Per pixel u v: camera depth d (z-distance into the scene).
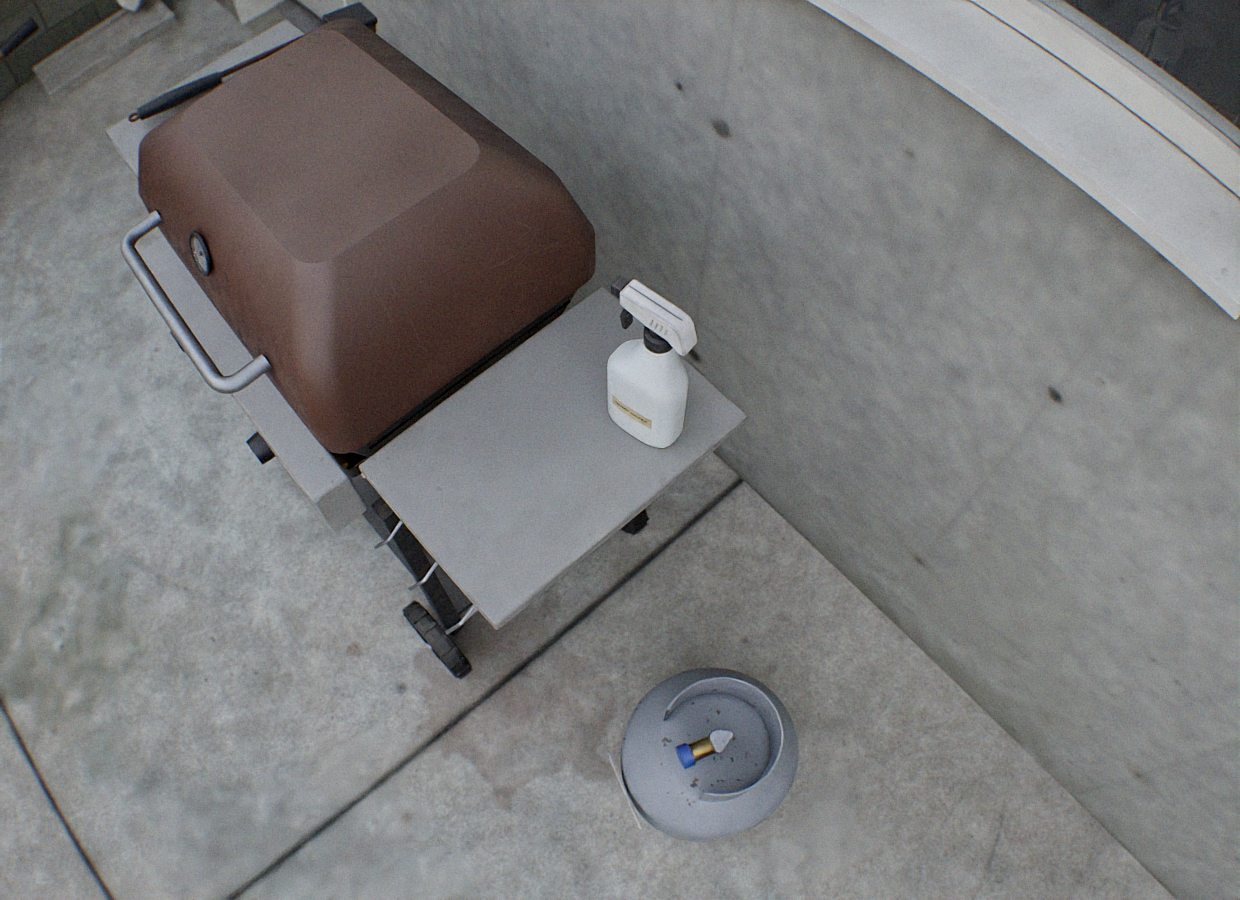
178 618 1.897
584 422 1.138
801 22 1.039
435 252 1.034
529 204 1.077
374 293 1.007
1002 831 1.696
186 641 1.874
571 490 1.096
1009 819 1.707
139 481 2.051
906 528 1.628
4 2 2.494
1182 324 0.867
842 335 1.415
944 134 0.985
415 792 1.743
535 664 1.873
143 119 1.384
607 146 1.595
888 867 1.672
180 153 1.098
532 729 1.810
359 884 1.649
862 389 1.466
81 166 2.561
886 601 1.876
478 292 1.085
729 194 1.408
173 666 1.846
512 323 1.163
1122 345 0.961
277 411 1.195
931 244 1.125
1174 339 0.889
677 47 1.258
